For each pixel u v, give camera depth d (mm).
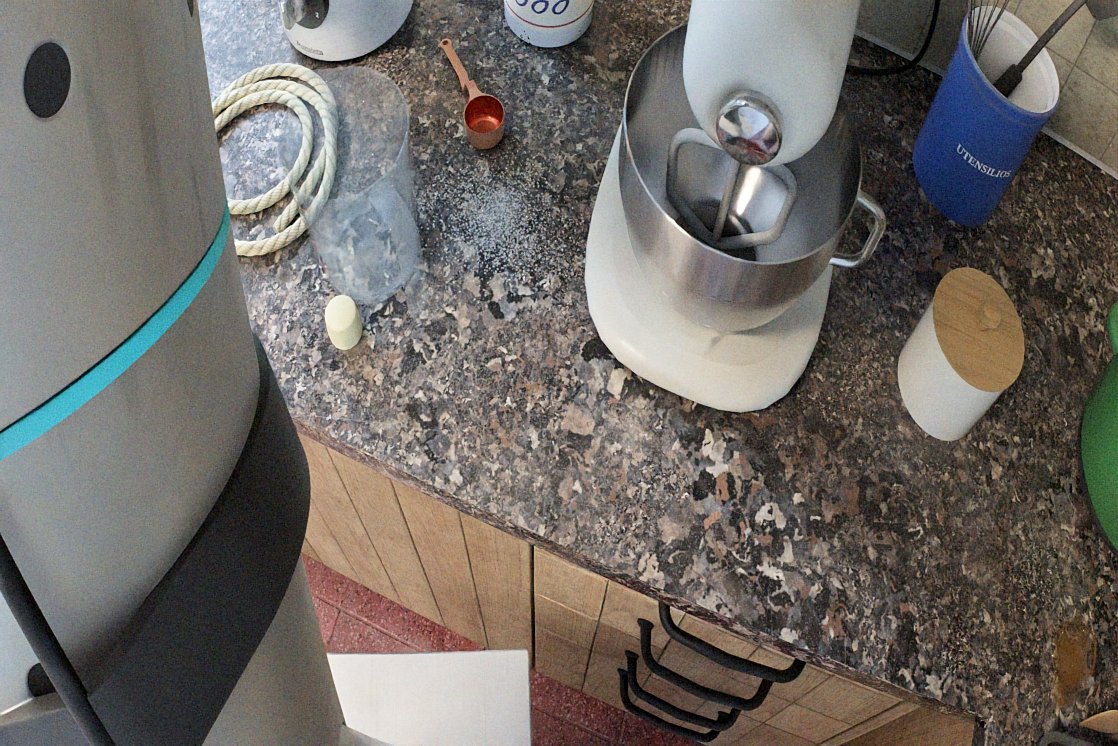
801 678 854
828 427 724
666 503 692
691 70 485
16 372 90
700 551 677
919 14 862
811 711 941
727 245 706
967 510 698
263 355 162
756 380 702
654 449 710
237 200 780
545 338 746
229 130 828
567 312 758
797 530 687
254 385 147
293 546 148
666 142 724
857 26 914
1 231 83
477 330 747
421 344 739
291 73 850
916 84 896
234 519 131
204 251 123
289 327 740
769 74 449
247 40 879
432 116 840
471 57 873
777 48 444
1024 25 725
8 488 92
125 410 107
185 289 117
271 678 150
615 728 1478
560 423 716
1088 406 703
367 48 853
